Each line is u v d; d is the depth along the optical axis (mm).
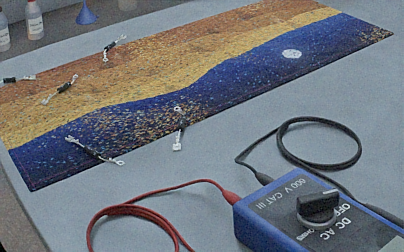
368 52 799
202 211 464
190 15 858
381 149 584
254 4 922
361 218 422
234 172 522
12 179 434
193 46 758
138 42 750
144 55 717
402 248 394
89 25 2311
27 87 596
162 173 503
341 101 668
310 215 408
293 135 592
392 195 515
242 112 623
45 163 474
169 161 522
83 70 658
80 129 542
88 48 717
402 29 887
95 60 687
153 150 535
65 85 605
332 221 410
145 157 522
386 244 397
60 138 519
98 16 2404
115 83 641
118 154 516
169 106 612
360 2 980
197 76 683
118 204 436
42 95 587
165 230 432
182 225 442
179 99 629
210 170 520
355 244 395
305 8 926
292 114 631
